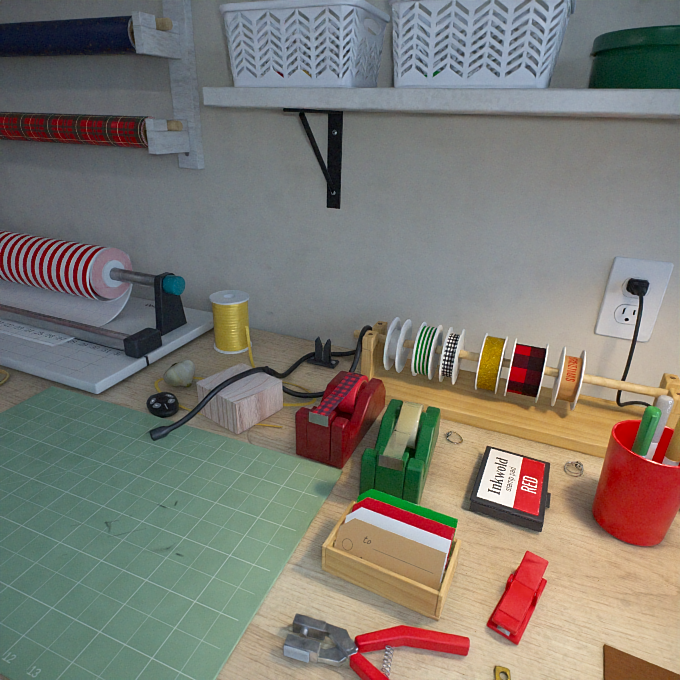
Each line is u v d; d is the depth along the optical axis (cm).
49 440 59.1
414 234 76.1
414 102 52.4
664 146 59.6
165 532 46.6
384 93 53.2
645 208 62.7
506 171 67.6
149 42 72.1
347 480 54.4
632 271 65.6
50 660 35.5
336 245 82.2
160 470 54.7
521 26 58.5
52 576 41.9
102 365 72.9
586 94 46.1
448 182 71.2
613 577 43.6
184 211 92.1
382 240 78.6
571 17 58.4
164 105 85.1
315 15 55.3
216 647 36.7
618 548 46.7
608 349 71.1
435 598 38.5
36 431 60.7
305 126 65.8
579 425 62.4
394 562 41.4
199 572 42.6
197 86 81.0
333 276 84.7
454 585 42.5
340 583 42.3
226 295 82.3
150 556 44.0
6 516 47.9
